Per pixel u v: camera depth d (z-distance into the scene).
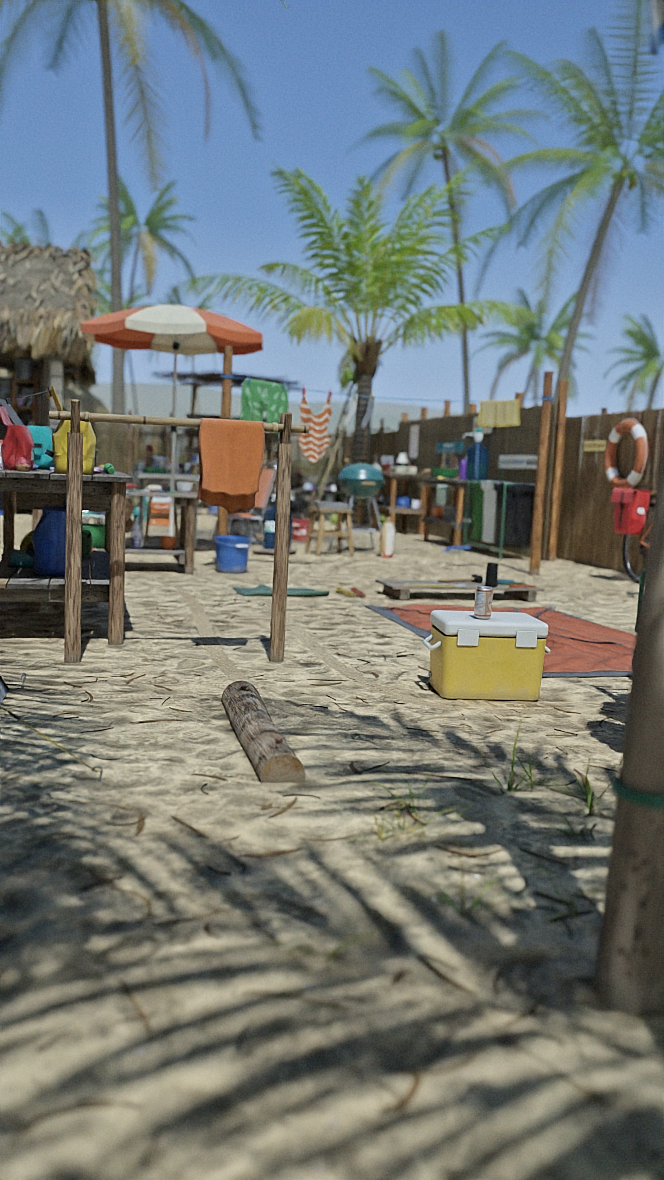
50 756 2.706
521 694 3.630
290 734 3.028
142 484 8.971
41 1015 1.453
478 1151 1.207
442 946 1.721
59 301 12.744
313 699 3.520
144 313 8.000
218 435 3.975
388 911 1.855
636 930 1.518
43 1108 1.250
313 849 2.138
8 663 3.873
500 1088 1.330
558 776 2.739
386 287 14.266
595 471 9.467
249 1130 1.224
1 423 16.665
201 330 7.891
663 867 1.499
